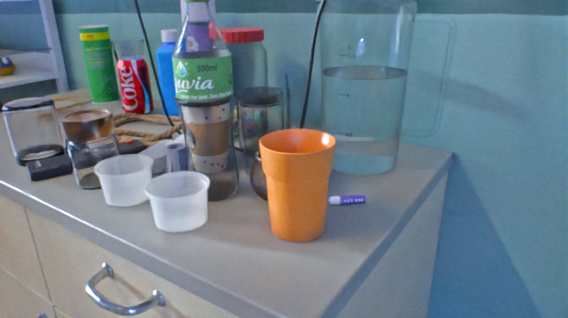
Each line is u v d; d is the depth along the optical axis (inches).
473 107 24.24
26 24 50.27
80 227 19.04
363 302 16.90
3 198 26.00
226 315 15.94
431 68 24.90
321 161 15.24
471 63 23.54
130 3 38.30
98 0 40.85
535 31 21.28
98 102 39.48
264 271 15.01
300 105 31.16
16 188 22.24
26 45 51.89
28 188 22.16
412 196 20.13
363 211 18.90
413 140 27.00
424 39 24.60
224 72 18.21
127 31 39.81
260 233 17.40
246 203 19.93
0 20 53.77
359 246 16.32
